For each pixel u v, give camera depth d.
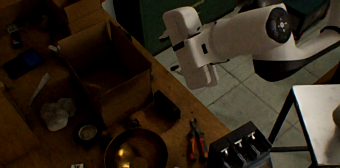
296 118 2.227
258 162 0.901
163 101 1.194
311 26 2.822
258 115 2.249
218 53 0.651
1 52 1.489
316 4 2.540
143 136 1.142
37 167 1.124
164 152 1.094
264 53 0.668
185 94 1.311
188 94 1.311
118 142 1.122
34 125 1.233
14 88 1.351
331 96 1.359
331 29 0.688
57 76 1.388
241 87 2.410
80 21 1.457
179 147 1.160
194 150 1.152
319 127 1.266
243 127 0.913
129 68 1.344
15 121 1.026
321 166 1.188
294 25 2.608
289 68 0.662
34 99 1.312
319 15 2.730
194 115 1.246
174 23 0.729
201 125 1.217
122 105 1.177
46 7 1.634
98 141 1.183
